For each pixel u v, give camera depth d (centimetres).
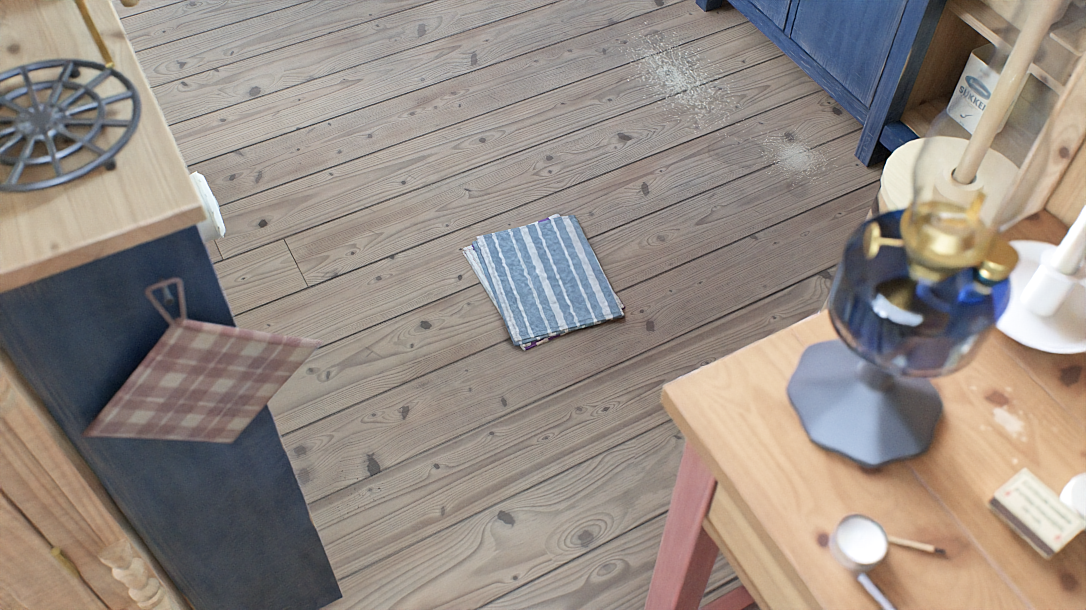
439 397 171.5
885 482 77.6
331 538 155.4
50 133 84.3
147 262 84.0
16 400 84.8
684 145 210.8
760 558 83.8
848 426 78.8
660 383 173.7
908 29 181.7
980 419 81.2
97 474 100.8
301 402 170.7
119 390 91.4
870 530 73.7
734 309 183.9
